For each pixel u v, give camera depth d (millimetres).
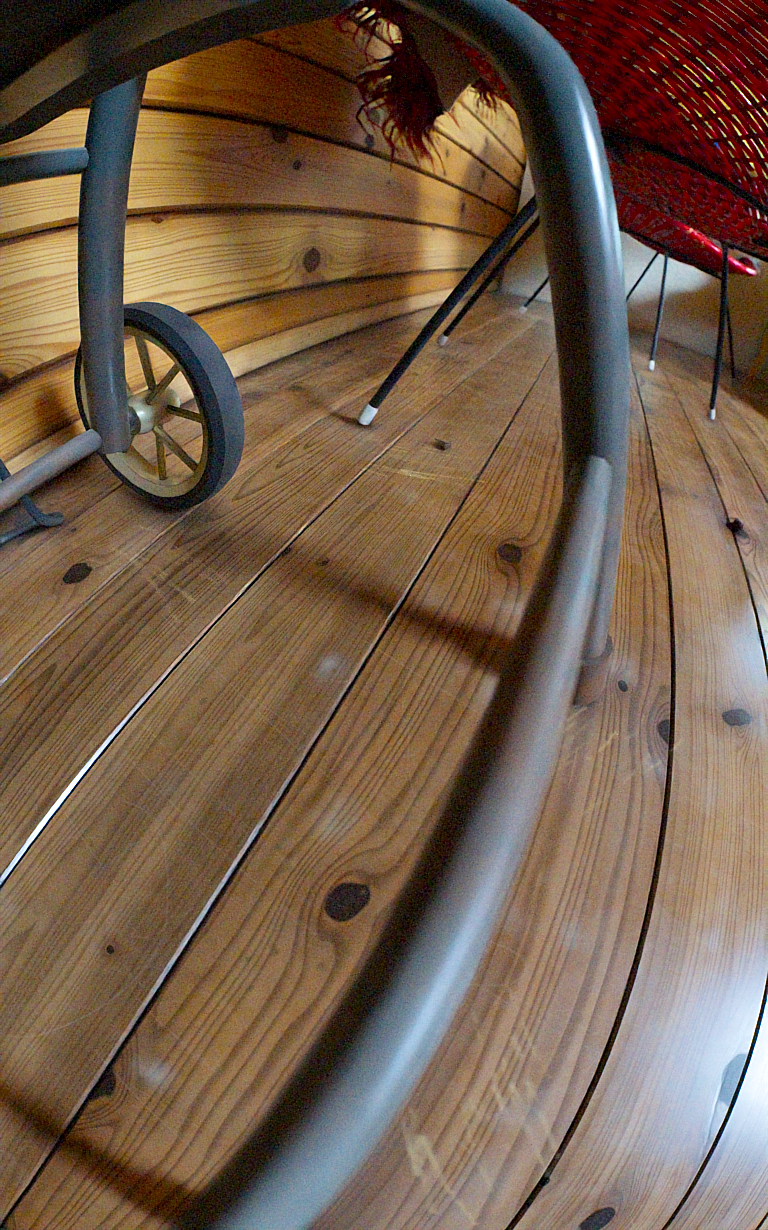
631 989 144
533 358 803
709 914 166
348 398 545
